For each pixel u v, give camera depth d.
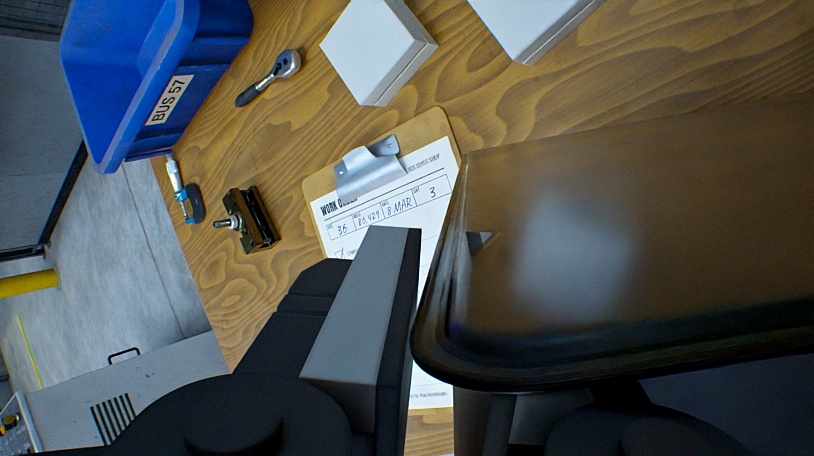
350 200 0.567
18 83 2.172
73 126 2.686
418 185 0.510
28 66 2.106
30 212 3.350
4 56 1.992
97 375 1.658
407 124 0.506
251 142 0.670
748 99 0.326
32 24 1.920
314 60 0.573
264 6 0.611
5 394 6.402
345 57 0.488
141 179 2.628
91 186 3.127
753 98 0.324
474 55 0.450
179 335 2.661
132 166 2.676
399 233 0.059
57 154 2.861
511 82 0.434
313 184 0.605
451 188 0.487
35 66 2.126
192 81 0.651
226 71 0.680
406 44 0.442
